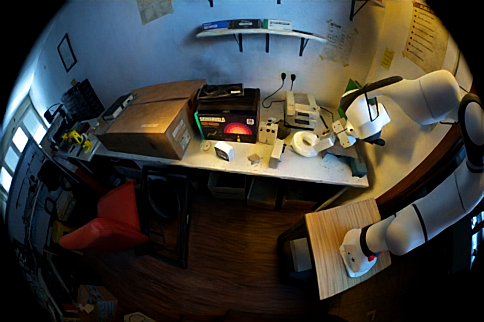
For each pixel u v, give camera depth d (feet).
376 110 1.200
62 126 3.828
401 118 1.583
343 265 1.523
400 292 2.160
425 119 0.498
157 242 4.048
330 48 2.233
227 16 2.043
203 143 2.619
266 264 3.698
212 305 3.058
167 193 4.350
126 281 3.175
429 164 0.981
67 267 2.659
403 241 0.612
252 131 2.586
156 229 4.283
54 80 2.254
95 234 1.511
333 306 2.724
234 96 2.368
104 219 1.836
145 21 1.904
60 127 3.692
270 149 2.771
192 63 3.103
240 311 2.898
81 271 2.276
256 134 2.746
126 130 2.245
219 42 2.603
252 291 3.290
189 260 3.788
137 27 1.998
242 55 2.846
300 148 2.542
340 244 1.691
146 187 3.791
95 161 6.158
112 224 1.999
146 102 2.712
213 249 3.979
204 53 2.860
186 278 3.483
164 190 4.279
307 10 1.651
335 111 3.424
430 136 0.950
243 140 2.821
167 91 2.863
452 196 0.277
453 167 1.902
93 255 3.448
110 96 3.982
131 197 3.220
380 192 2.178
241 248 3.981
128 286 3.086
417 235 0.530
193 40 2.556
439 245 1.750
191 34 2.417
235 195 4.513
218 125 2.583
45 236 2.700
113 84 3.520
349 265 1.483
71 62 2.016
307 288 1.769
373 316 2.048
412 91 0.512
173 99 2.609
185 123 2.640
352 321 2.221
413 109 0.567
